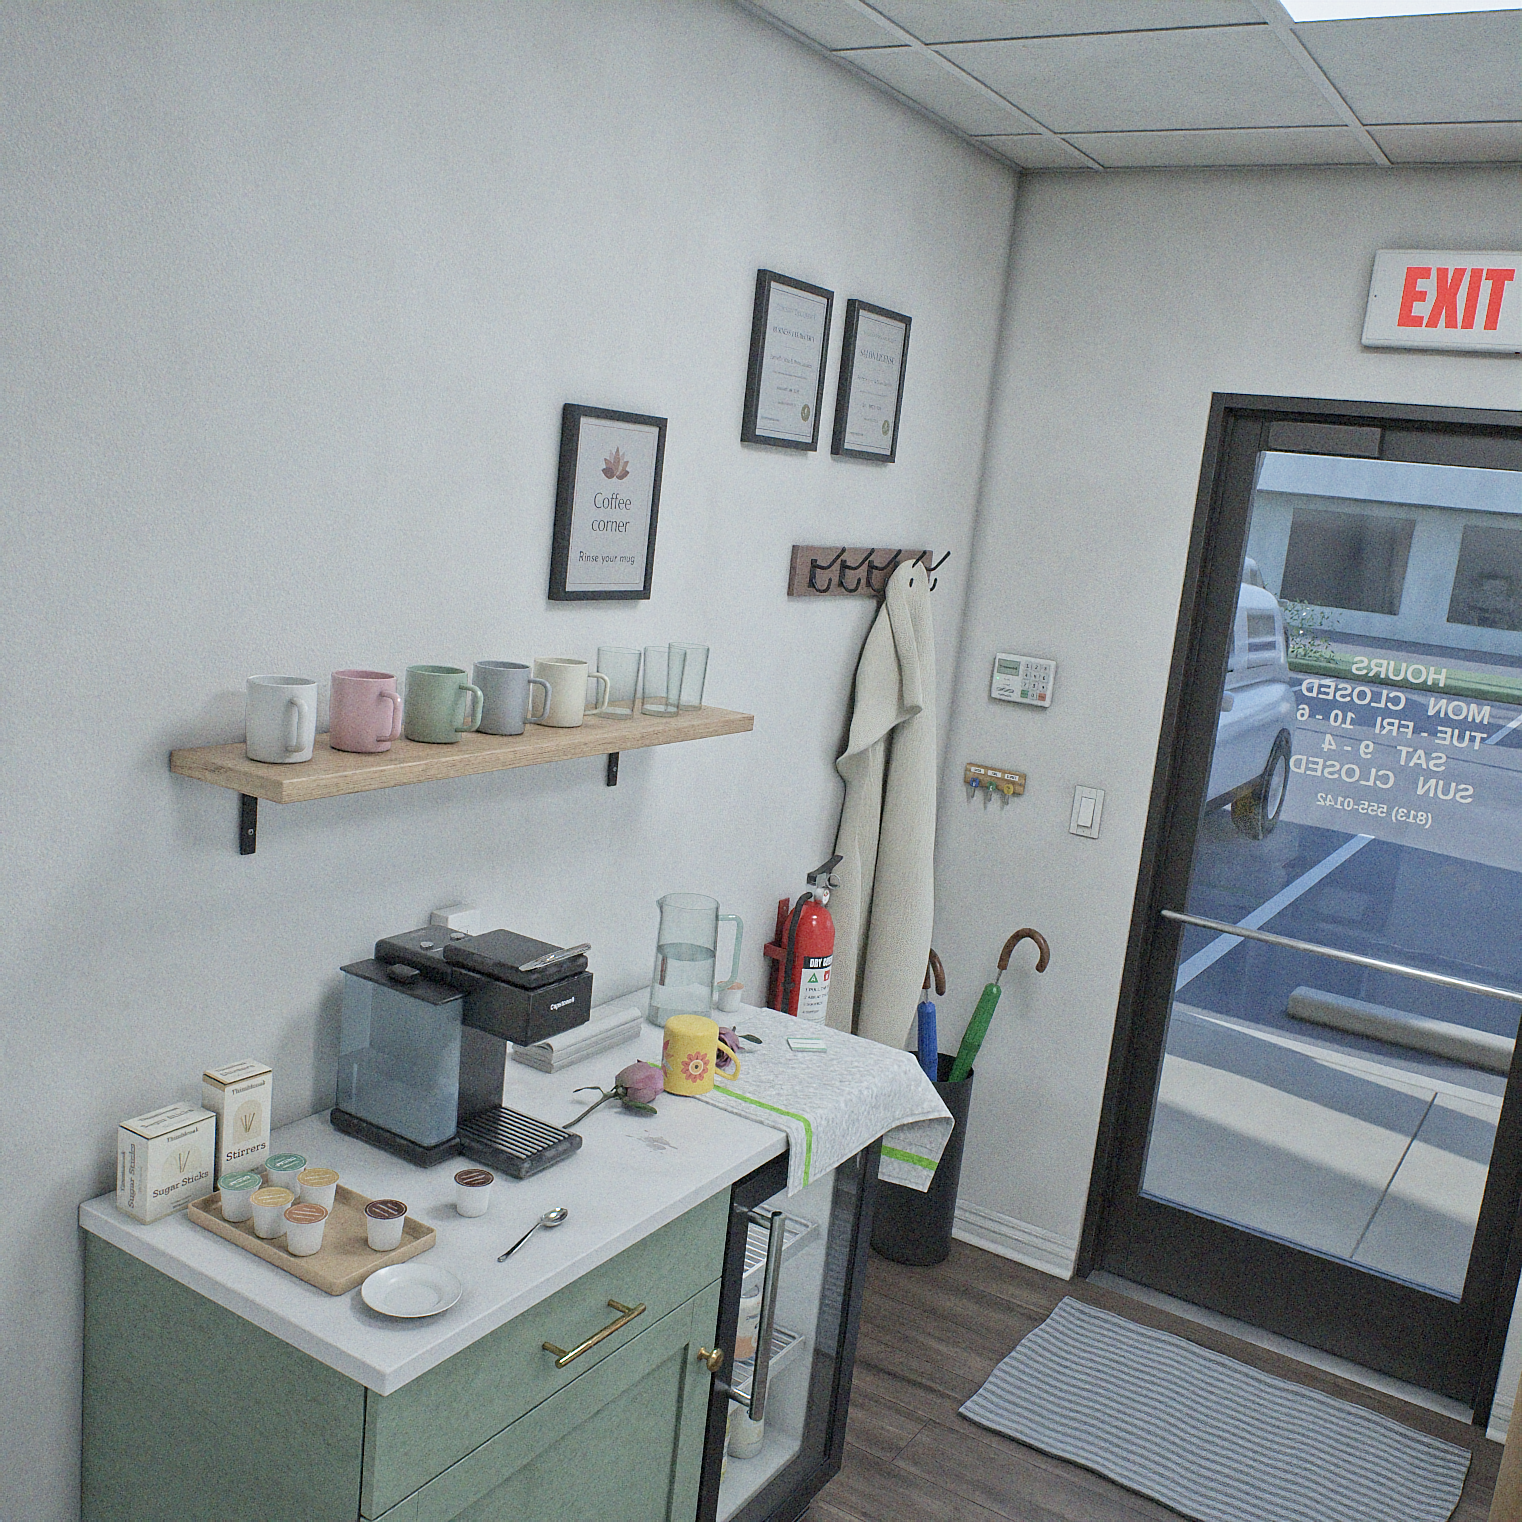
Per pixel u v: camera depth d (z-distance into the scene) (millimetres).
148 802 1784
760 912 3087
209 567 1795
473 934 2276
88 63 1551
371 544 2006
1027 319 3501
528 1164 1972
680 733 2353
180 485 1740
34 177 1526
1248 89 2641
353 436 1945
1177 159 3205
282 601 1898
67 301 1582
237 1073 1859
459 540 2146
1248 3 2209
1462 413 3045
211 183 1700
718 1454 2263
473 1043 2056
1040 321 3485
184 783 1823
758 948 3108
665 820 2727
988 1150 3781
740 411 2686
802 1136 2233
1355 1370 3389
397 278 1958
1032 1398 3153
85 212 1580
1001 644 3621
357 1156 1997
